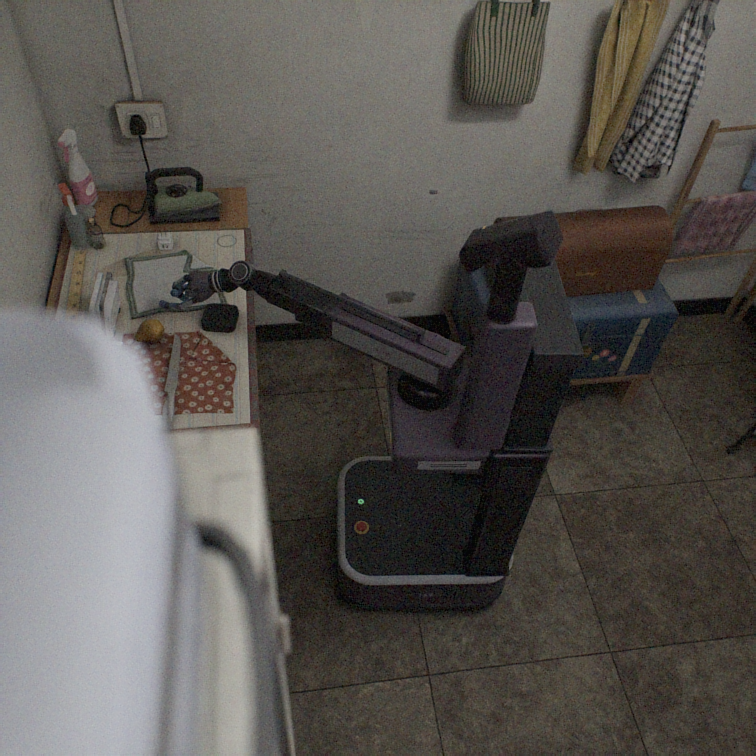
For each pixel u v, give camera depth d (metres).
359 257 2.969
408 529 2.361
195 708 0.290
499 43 2.305
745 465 2.939
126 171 2.537
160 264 2.296
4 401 0.233
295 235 2.841
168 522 0.263
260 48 2.294
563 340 1.571
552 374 1.600
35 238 2.159
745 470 2.922
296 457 2.830
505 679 2.311
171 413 1.889
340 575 2.329
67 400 0.234
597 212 2.616
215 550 0.329
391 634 2.385
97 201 2.514
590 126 2.548
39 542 0.201
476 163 2.720
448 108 2.538
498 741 2.189
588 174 2.833
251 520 0.397
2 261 1.885
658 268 2.700
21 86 2.151
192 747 0.278
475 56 2.313
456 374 1.844
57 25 2.165
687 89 2.455
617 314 2.681
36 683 0.177
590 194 2.906
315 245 2.891
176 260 2.316
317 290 1.886
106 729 0.179
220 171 2.589
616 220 2.590
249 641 0.300
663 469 2.901
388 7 2.259
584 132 2.691
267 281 1.953
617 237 2.577
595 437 2.988
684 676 2.355
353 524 2.360
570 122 2.651
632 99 2.514
